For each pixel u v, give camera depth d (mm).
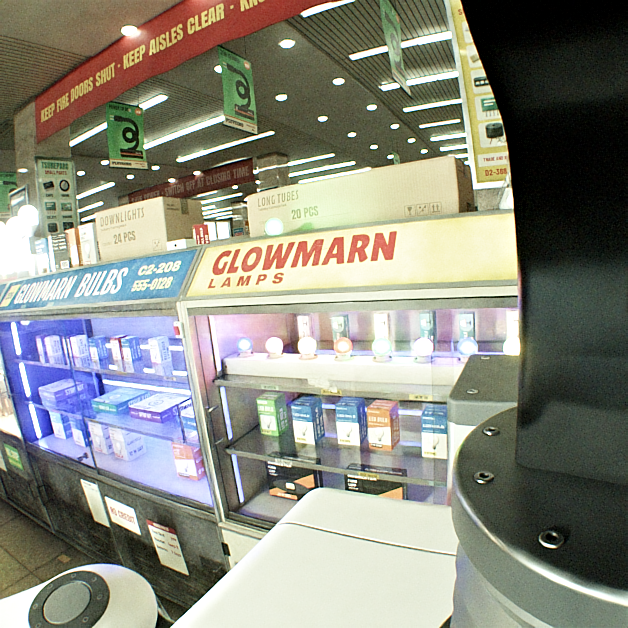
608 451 64
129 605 181
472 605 71
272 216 1236
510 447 85
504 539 58
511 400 193
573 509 60
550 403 71
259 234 1277
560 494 65
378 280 822
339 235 931
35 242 1817
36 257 1913
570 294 65
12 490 2094
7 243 2069
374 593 139
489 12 53
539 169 65
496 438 90
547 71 55
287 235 1004
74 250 1658
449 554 154
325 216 1139
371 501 202
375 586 143
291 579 152
